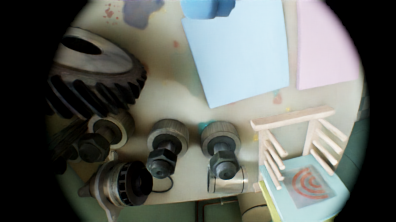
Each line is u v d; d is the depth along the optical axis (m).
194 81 0.199
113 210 0.204
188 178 0.294
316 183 0.206
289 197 0.199
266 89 0.199
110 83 0.097
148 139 0.205
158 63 0.185
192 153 0.262
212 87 0.194
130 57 0.157
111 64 0.114
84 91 0.085
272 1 0.147
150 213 0.578
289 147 0.266
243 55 0.176
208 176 0.273
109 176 0.202
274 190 0.215
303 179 0.218
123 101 0.112
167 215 0.740
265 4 0.149
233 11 0.152
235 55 0.176
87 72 0.088
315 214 0.167
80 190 0.192
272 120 0.217
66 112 0.084
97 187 0.189
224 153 0.182
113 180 0.201
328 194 0.185
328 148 0.276
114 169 0.212
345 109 0.232
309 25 0.159
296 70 0.197
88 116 0.097
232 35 0.165
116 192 0.192
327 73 0.190
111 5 0.148
